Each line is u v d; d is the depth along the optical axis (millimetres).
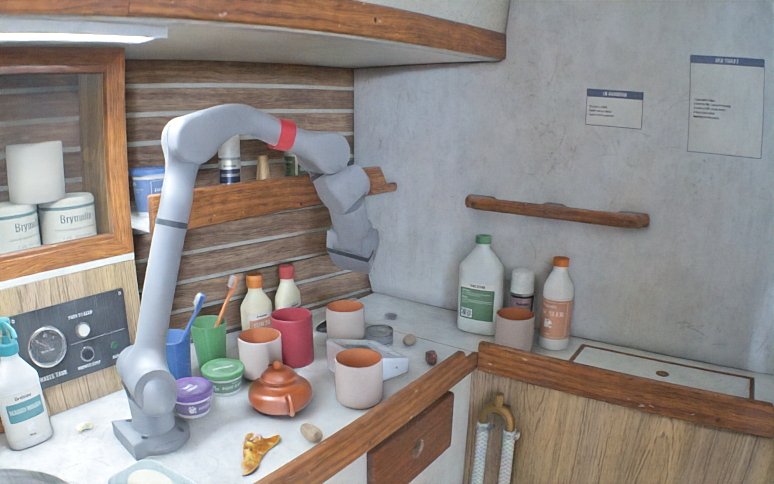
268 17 721
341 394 857
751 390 842
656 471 879
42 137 884
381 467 824
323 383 947
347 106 1395
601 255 1083
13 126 838
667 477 867
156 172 880
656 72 948
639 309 1050
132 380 677
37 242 801
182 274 1110
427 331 1194
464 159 1239
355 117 1405
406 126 1317
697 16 875
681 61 913
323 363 1029
